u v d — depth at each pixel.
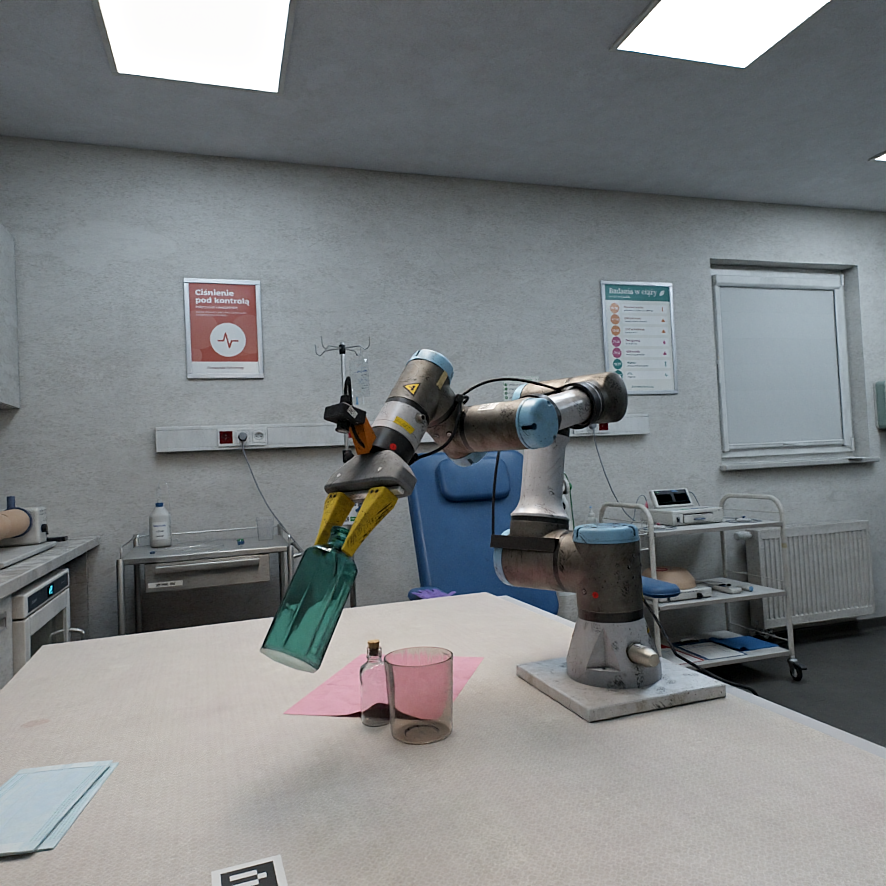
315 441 3.196
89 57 2.399
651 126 3.085
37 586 1.993
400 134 3.041
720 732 0.786
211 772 0.745
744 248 4.058
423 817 0.628
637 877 0.526
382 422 0.832
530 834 0.592
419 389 0.859
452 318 3.483
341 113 2.839
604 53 2.511
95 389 2.970
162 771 0.755
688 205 3.951
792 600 3.889
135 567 2.896
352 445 3.298
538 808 0.635
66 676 1.140
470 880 0.532
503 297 3.574
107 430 2.977
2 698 1.043
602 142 3.216
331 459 3.264
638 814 0.617
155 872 0.565
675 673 0.947
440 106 2.821
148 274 3.056
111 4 2.124
